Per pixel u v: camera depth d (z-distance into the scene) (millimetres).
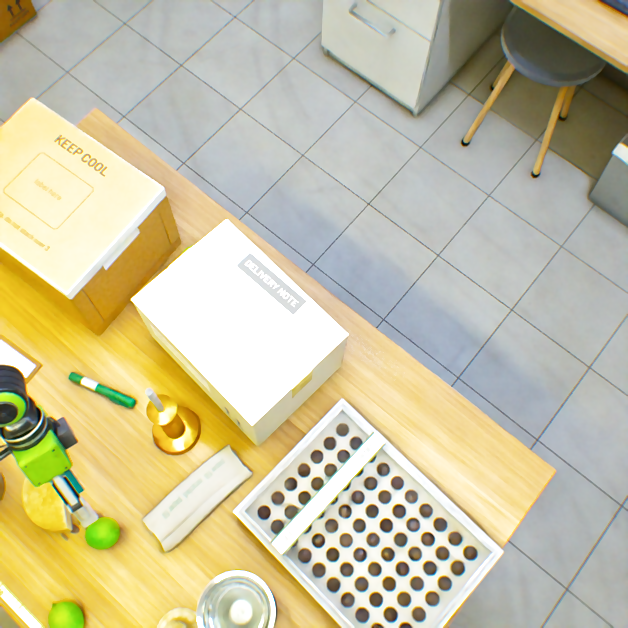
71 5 2839
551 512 2160
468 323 2374
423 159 2599
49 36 2783
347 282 2423
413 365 1382
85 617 1218
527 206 2533
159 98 2684
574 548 2124
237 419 1249
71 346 1389
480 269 2445
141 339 1396
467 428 1339
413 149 2614
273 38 2789
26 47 2763
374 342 1398
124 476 1302
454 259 2457
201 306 1226
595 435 2245
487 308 2394
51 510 1251
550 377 2311
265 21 2818
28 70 2725
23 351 1385
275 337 1207
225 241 1273
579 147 2623
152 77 2718
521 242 2483
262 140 2622
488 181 2568
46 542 1260
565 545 2127
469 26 2496
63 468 1058
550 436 2242
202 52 2762
